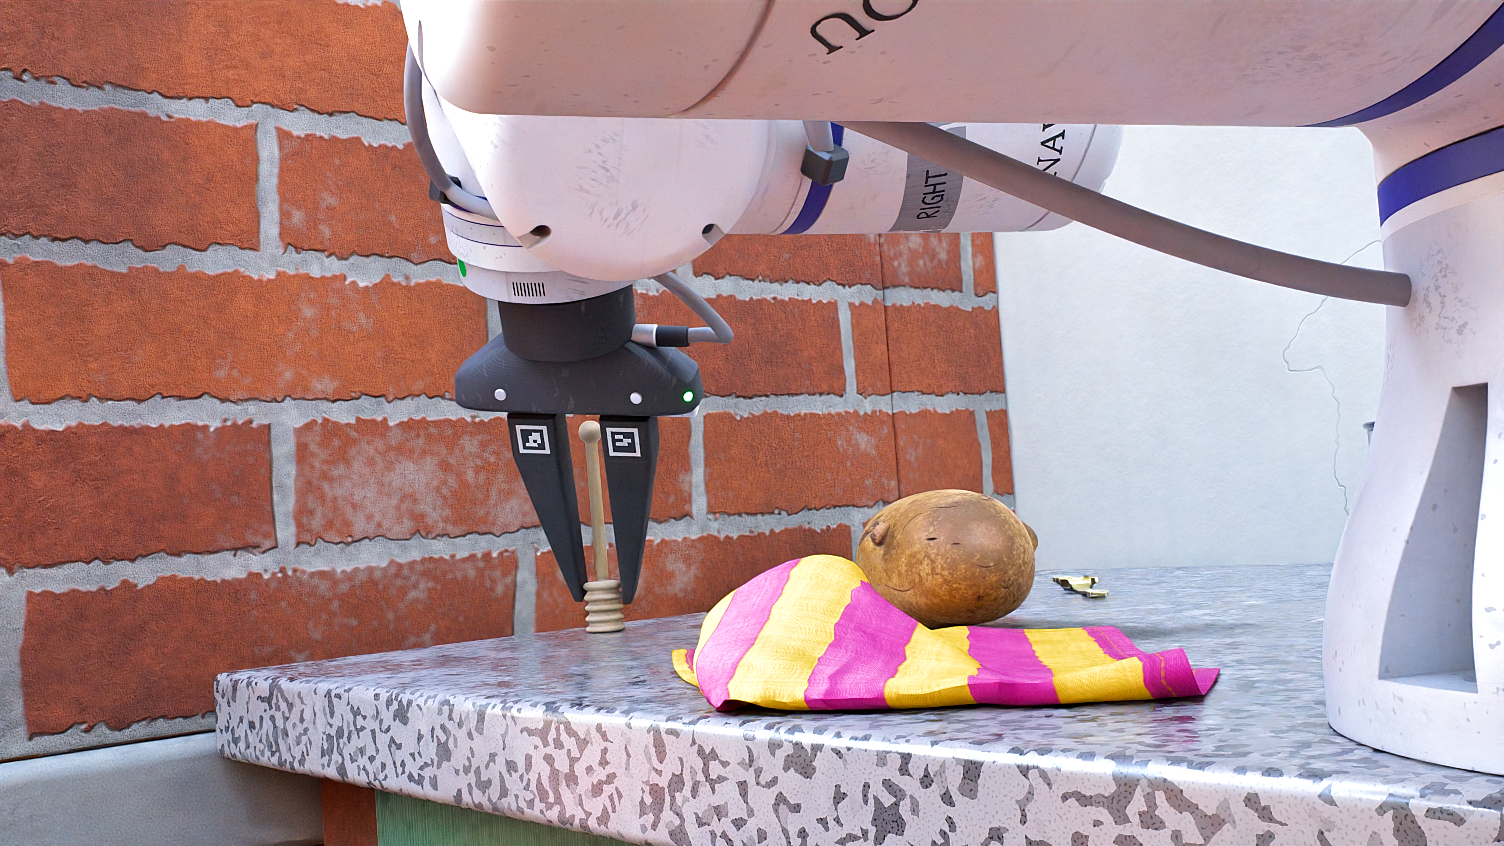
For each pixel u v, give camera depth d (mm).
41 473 681
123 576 700
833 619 451
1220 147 975
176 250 729
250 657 734
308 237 773
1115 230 305
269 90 767
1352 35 244
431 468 806
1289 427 942
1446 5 241
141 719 699
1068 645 522
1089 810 315
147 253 720
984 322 1105
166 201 728
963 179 551
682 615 868
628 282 667
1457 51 254
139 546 705
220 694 691
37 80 695
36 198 690
